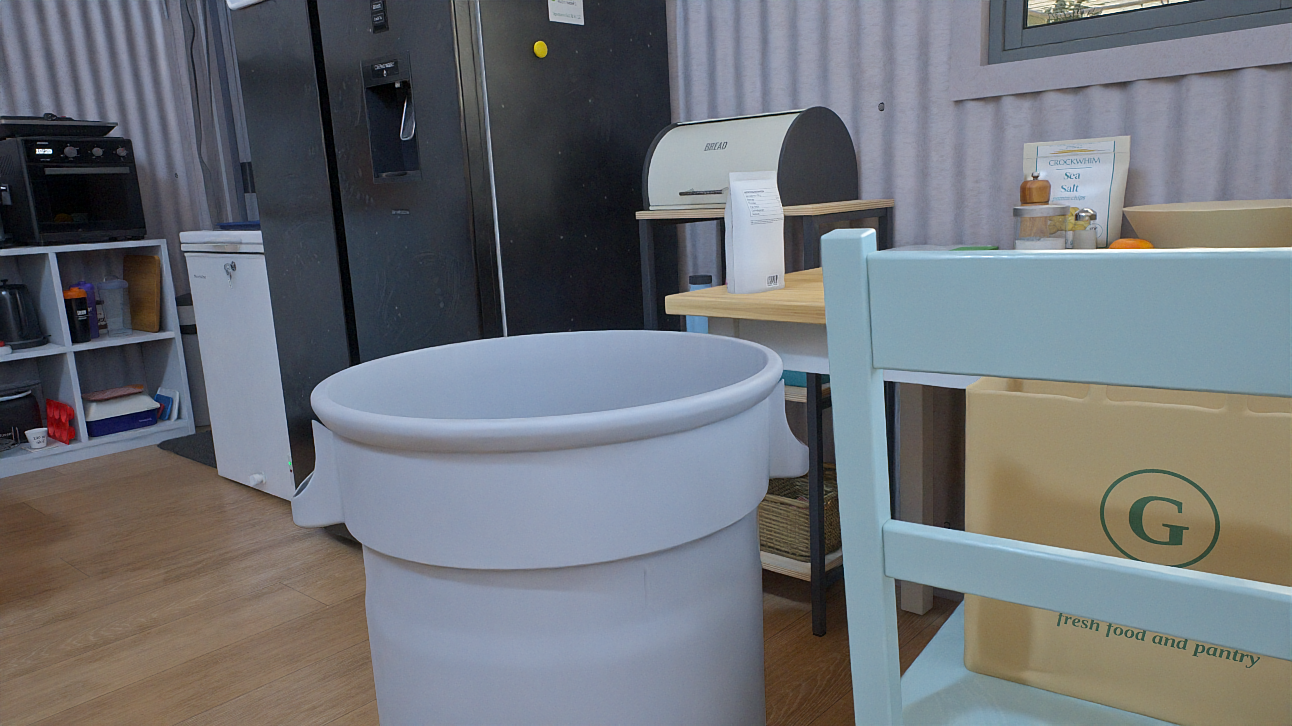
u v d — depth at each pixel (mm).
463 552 915
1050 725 794
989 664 871
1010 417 818
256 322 2834
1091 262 575
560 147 2019
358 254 2153
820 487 1842
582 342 1382
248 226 2965
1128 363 581
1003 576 672
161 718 1739
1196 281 548
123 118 3940
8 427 3561
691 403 909
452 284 1935
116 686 1866
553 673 942
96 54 3860
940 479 2018
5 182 3544
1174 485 755
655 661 968
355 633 2027
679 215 1941
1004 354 622
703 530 965
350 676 1846
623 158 2166
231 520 2803
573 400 1396
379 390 1226
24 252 3389
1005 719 805
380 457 937
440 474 904
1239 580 595
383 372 1235
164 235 4102
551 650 940
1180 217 1356
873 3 1930
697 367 1311
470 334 1925
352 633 2027
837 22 1986
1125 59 1631
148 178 4024
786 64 2094
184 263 4162
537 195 1983
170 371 3883
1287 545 720
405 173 1979
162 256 3727
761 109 2159
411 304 2047
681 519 945
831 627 1938
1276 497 718
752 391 973
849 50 1988
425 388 1298
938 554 696
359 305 2190
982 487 843
